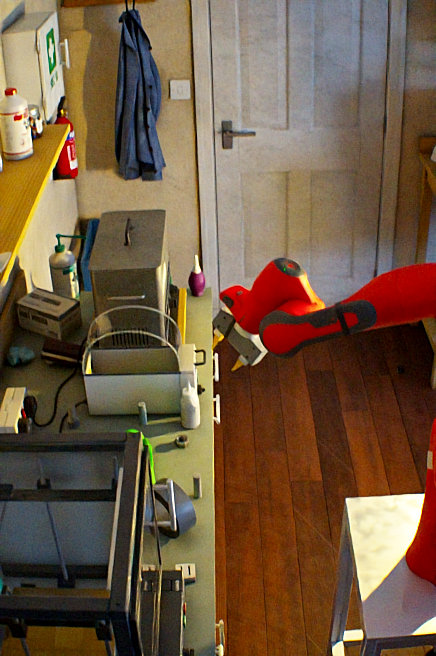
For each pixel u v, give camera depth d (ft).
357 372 12.222
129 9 10.636
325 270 12.953
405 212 12.363
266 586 8.964
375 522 6.539
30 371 7.509
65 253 8.199
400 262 12.848
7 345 7.761
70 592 4.876
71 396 7.182
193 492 6.159
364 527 6.500
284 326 5.421
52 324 7.851
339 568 7.147
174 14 10.686
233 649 8.251
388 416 11.345
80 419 6.917
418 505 6.667
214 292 13.107
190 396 6.608
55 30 8.493
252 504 10.056
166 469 6.379
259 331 5.581
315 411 11.508
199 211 12.364
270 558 9.311
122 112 11.005
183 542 5.739
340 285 13.086
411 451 10.727
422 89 11.261
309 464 10.616
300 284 5.649
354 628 8.396
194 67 11.061
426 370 12.190
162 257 7.061
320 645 8.237
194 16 10.648
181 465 6.412
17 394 6.636
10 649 4.500
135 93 10.733
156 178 11.667
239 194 12.214
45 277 9.904
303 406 11.612
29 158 6.917
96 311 6.967
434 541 5.827
